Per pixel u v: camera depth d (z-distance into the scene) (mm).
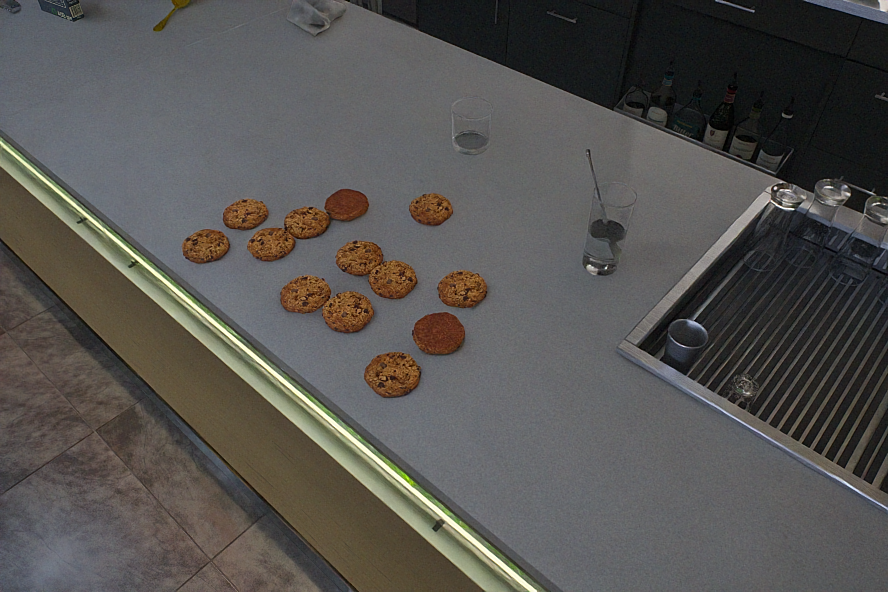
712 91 2463
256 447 1863
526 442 947
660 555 836
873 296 1218
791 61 2230
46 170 1408
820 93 2222
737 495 893
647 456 933
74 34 1812
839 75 2128
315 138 1473
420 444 944
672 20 2425
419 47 1772
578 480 907
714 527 862
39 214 2375
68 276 2348
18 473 2026
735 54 2339
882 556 837
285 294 1121
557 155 1434
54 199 2331
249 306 1124
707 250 1228
